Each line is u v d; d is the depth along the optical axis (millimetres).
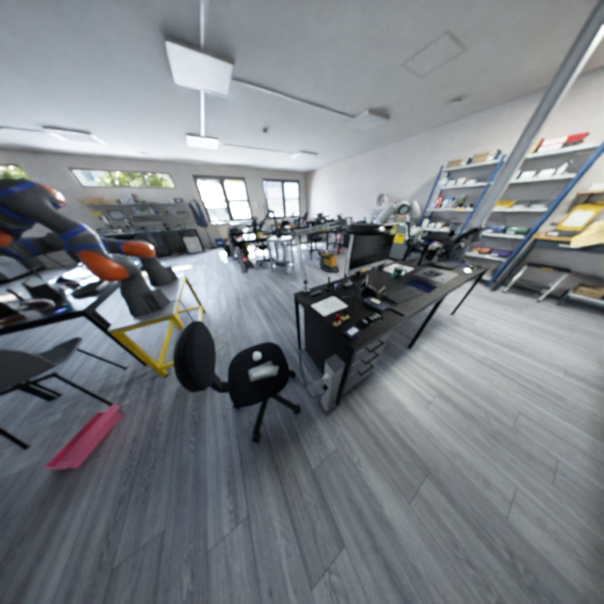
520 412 1073
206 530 713
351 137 3268
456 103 2190
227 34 1263
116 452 955
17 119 2282
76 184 3869
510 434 974
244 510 758
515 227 2375
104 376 1401
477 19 1216
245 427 1045
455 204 2986
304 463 890
